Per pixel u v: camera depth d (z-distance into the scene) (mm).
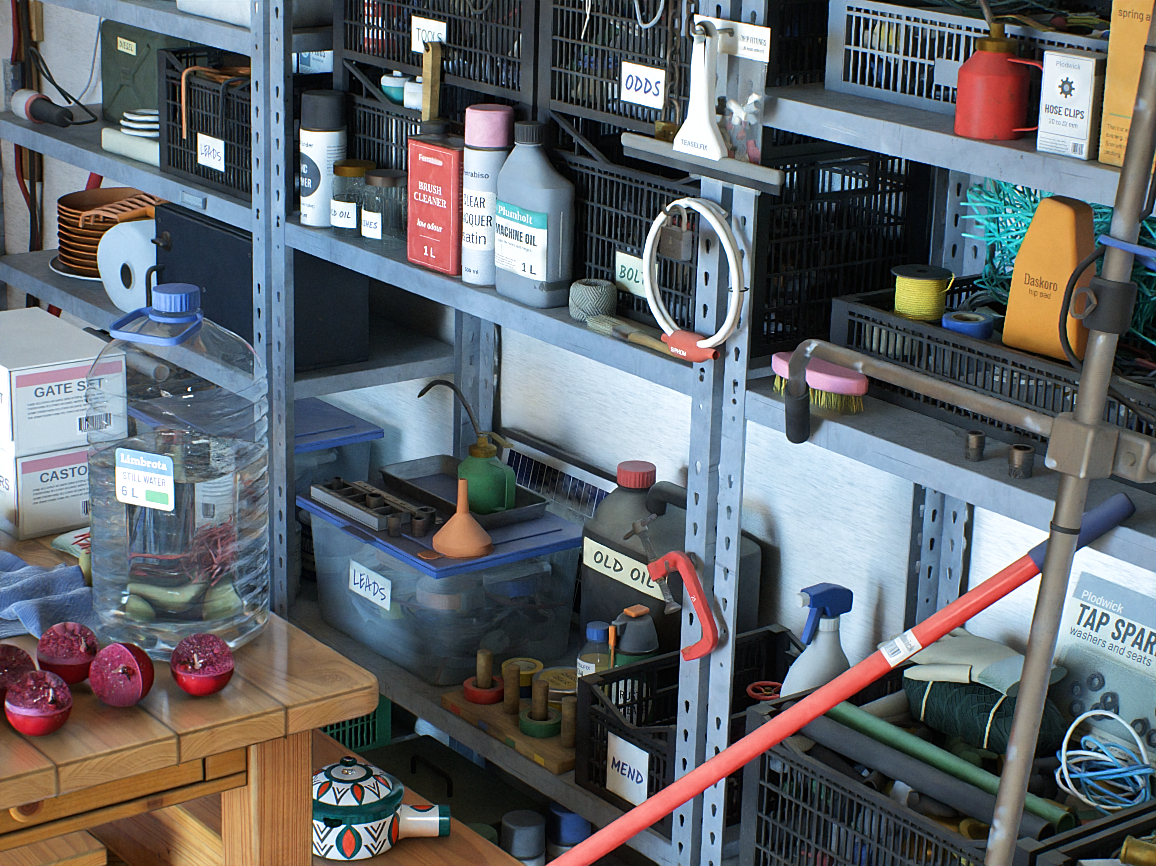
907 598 3080
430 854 2873
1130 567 2841
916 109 2566
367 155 3459
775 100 2620
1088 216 2529
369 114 3547
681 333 2765
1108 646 2847
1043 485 2432
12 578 2689
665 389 3501
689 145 2628
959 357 2604
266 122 3516
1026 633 2994
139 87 4121
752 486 3377
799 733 2834
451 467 3742
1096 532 2308
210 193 3694
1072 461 2128
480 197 3124
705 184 2733
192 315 2473
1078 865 2501
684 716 2921
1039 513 2402
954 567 3048
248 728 2404
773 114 2626
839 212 3100
